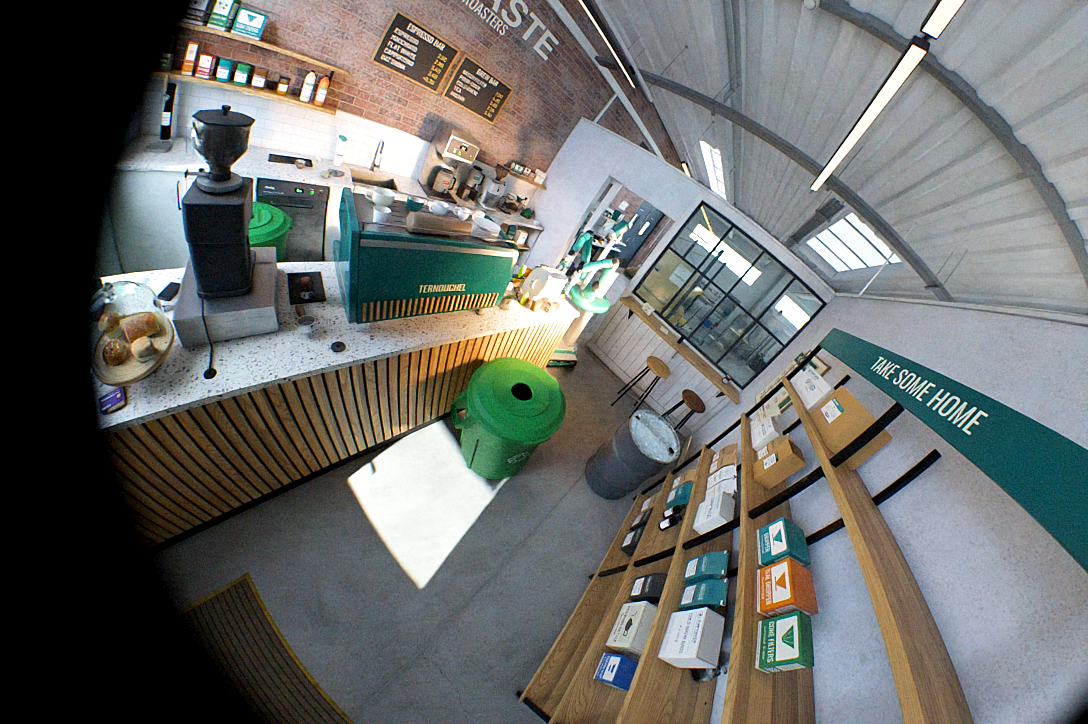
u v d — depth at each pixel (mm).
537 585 907
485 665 431
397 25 606
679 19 1397
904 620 165
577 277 1876
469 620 567
